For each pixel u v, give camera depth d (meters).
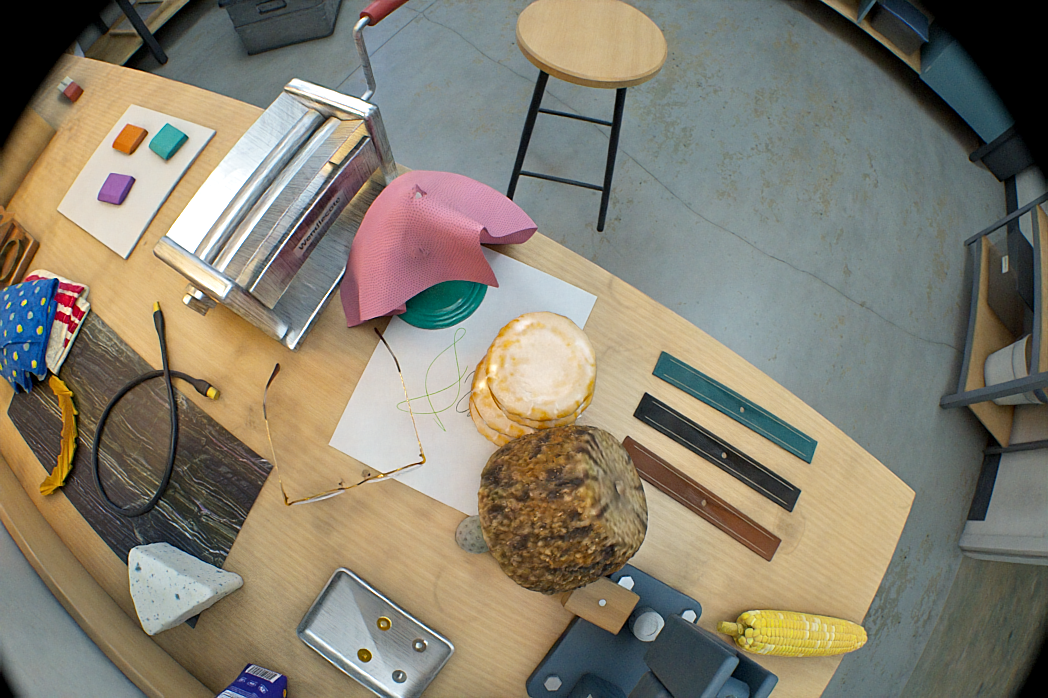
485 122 1.500
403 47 1.544
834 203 1.527
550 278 0.488
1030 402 1.119
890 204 1.550
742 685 0.247
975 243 1.568
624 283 0.492
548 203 1.465
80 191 0.482
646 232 1.466
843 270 1.488
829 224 1.511
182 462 0.449
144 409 0.454
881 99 1.648
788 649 0.408
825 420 0.482
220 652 0.426
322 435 0.461
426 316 0.469
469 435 0.465
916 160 1.605
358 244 0.402
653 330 0.486
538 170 1.480
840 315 1.464
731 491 0.469
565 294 0.486
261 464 0.453
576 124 1.512
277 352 0.469
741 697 0.240
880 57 1.710
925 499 1.394
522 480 0.350
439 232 0.337
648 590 0.435
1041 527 0.974
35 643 0.278
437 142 1.483
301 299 0.464
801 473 0.474
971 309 1.402
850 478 0.475
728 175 1.513
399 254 0.361
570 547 0.334
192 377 0.453
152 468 0.446
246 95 1.501
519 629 0.445
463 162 1.475
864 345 1.455
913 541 1.372
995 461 1.348
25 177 0.492
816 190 1.529
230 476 0.450
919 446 1.418
